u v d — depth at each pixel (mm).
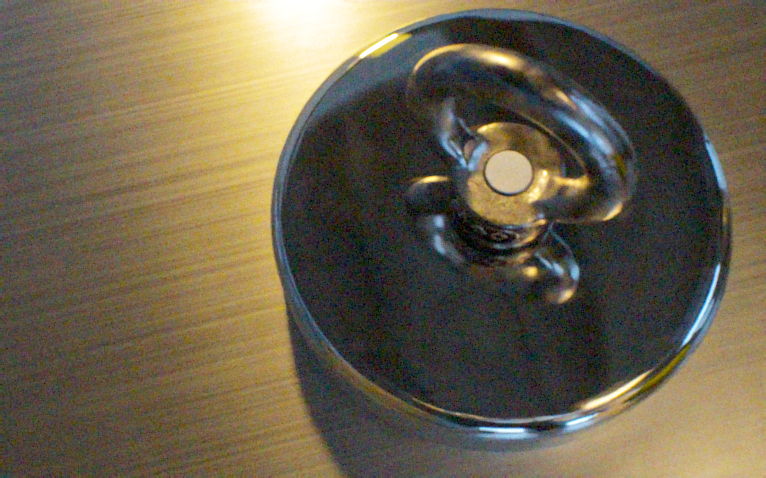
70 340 182
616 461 171
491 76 131
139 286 185
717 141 195
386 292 165
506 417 157
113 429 175
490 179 160
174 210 191
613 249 167
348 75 181
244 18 208
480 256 167
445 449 173
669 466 171
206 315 183
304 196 172
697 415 174
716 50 203
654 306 163
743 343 179
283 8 209
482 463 172
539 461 172
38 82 203
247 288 185
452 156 159
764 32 204
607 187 138
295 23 207
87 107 200
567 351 160
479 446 165
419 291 165
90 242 189
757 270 184
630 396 158
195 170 195
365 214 170
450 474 171
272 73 203
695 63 202
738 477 170
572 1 208
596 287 165
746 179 191
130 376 179
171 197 192
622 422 174
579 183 149
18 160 196
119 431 175
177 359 180
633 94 178
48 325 183
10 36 207
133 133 198
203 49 205
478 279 165
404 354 161
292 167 174
